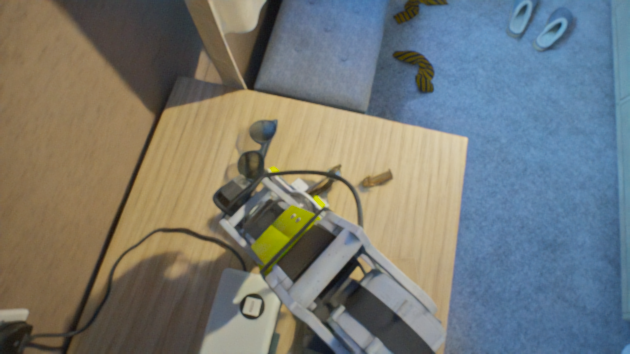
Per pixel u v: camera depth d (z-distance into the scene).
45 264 0.514
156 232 0.637
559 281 1.359
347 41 1.132
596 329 1.309
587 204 1.456
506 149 1.522
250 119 0.709
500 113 1.574
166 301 0.602
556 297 1.341
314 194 0.666
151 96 0.692
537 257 1.385
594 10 1.767
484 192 1.461
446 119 1.557
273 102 0.722
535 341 1.292
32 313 0.509
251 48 1.234
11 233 0.445
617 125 1.508
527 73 1.641
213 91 0.726
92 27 0.503
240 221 0.457
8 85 0.398
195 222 0.644
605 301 1.341
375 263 0.287
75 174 0.535
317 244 0.285
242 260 0.615
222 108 0.715
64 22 0.454
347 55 1.128
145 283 0.610
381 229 0.649
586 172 1.499
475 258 1.378
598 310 1.330
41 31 0.424
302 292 0.248
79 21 0.478
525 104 1.591
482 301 1.330
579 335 1.302
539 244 1.401
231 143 0.692
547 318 1.317
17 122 0.420
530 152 1.520
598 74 1.651
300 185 0.586
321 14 1.163
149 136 0.717
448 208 0.664
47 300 0.533
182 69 0.789
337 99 1.091
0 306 0.452
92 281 0.635
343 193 0.668
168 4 0.677
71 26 0.466
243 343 0.497
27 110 0.430
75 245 0.570
